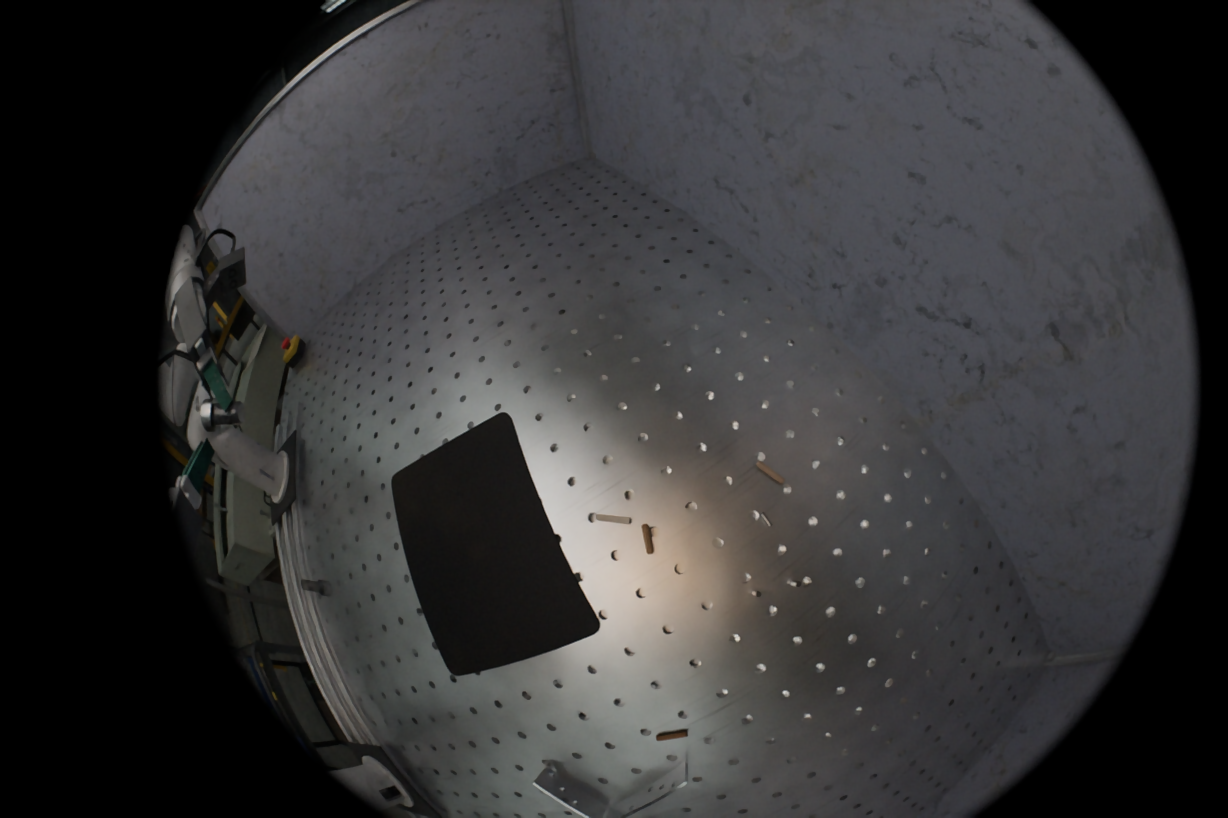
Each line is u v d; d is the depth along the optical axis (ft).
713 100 1.209
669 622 0.940
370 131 1.132
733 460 1.236
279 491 0.885
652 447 1.266
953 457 1.139
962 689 0.587
